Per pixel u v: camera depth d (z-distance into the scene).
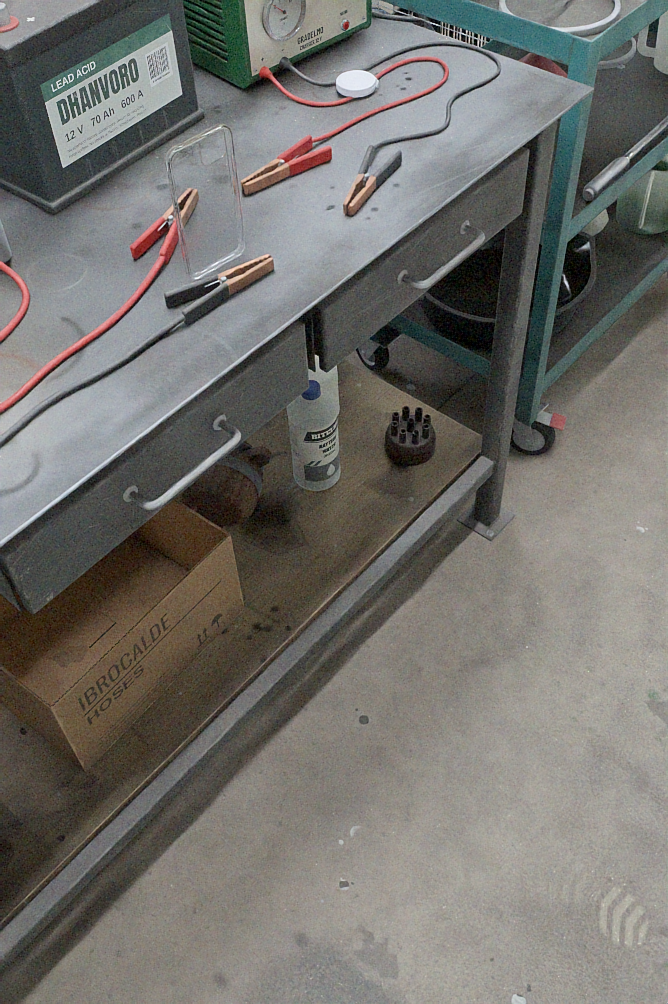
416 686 1.766
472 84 1.324
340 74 1.354
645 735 1.691
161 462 1.042
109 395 0.972
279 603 1.649
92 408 0.962
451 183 1.180
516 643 1.814
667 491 2.028
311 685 1.775
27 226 1.156
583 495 2.029
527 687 1.757
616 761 1.663
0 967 1.322
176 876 1.568
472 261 2.200
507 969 1.465
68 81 1.099
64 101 1.108
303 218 1.147
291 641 1.616
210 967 1.481
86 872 1.380
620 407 2.183
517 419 1.989
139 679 1.473
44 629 1.627
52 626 1.630
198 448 1.081
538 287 1.734
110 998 1.459
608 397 2.203
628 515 1.992
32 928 1.337
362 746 1.697
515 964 1.469
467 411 2.192
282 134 1.263
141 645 1.432
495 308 2.096
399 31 1.426
